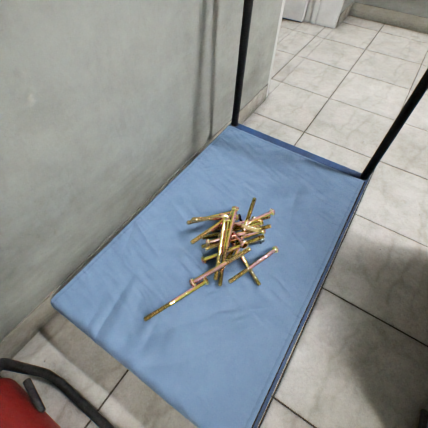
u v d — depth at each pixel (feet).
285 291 1.911
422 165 3.428
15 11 1.175
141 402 1.969
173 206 2.319
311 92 4.342
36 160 1.560
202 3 2.107
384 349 2.200
